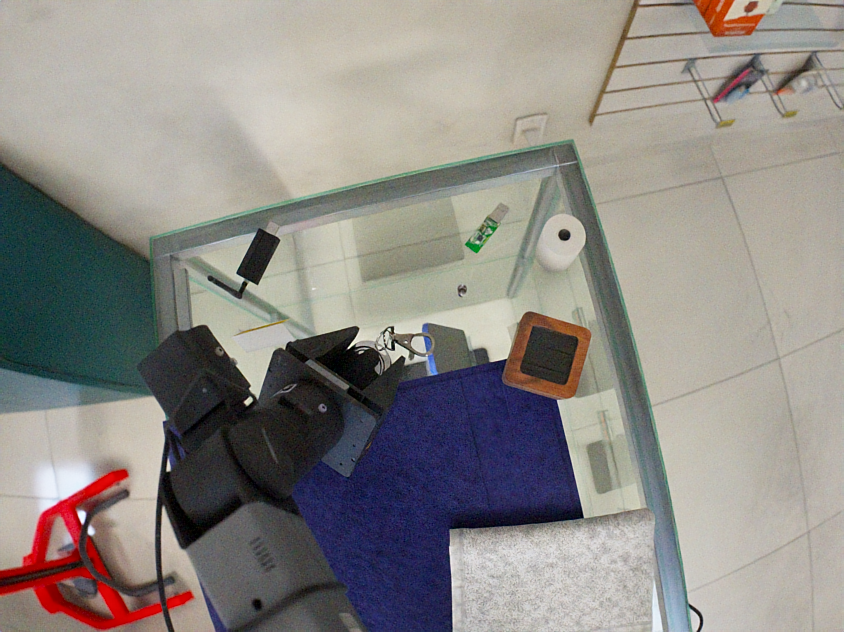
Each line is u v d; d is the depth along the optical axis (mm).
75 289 1035
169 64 768
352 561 456
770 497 1303
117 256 1273
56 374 887
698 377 1425
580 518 467
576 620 420
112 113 824
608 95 1183
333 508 472
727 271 1516
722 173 1611
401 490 478
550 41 978
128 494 1304
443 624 435
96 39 646
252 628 192
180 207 1238
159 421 1396
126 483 1331
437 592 446
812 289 1492
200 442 310
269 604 199
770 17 952
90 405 1402
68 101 743
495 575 438
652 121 1396
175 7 658
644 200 1585
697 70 1136
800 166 1622
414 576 451
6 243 791
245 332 495
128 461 1353
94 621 1098
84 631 1140
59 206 1015
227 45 776
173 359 318
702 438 1372
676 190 1594
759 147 1642
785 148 1642
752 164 1622
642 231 1556
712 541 1275
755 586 1214
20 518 1256
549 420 497
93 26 620
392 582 449
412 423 497
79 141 857
